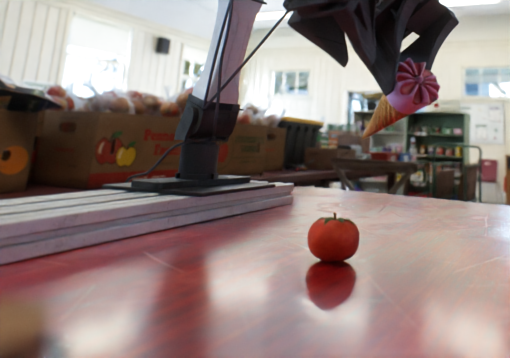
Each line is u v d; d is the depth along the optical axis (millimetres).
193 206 702
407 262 528
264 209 870
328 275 463
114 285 415
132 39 8780
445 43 9583
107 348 297
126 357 286
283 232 663
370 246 599
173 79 9665
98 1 8160
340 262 513
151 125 1927
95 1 8123
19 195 1507
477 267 525
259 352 295
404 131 6663
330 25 497
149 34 9149
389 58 518
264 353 294
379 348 307
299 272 469
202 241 591
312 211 869
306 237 636
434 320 360
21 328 112
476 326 354
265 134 2678
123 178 1816
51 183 1768
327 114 10374
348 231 507
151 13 9065
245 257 519
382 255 554
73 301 376
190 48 10138
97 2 8160
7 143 1546
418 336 329
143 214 620
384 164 2524
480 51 9305
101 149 1739
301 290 414
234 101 824
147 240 589
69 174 1738
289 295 400
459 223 818
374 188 7080
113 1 8350
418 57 579
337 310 370
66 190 1657
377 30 536
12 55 7009
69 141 1768
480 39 9305
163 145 1980
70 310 358
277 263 499
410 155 4992
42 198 641
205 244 575
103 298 383
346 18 434
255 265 488
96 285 415
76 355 288
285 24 10930
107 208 573
